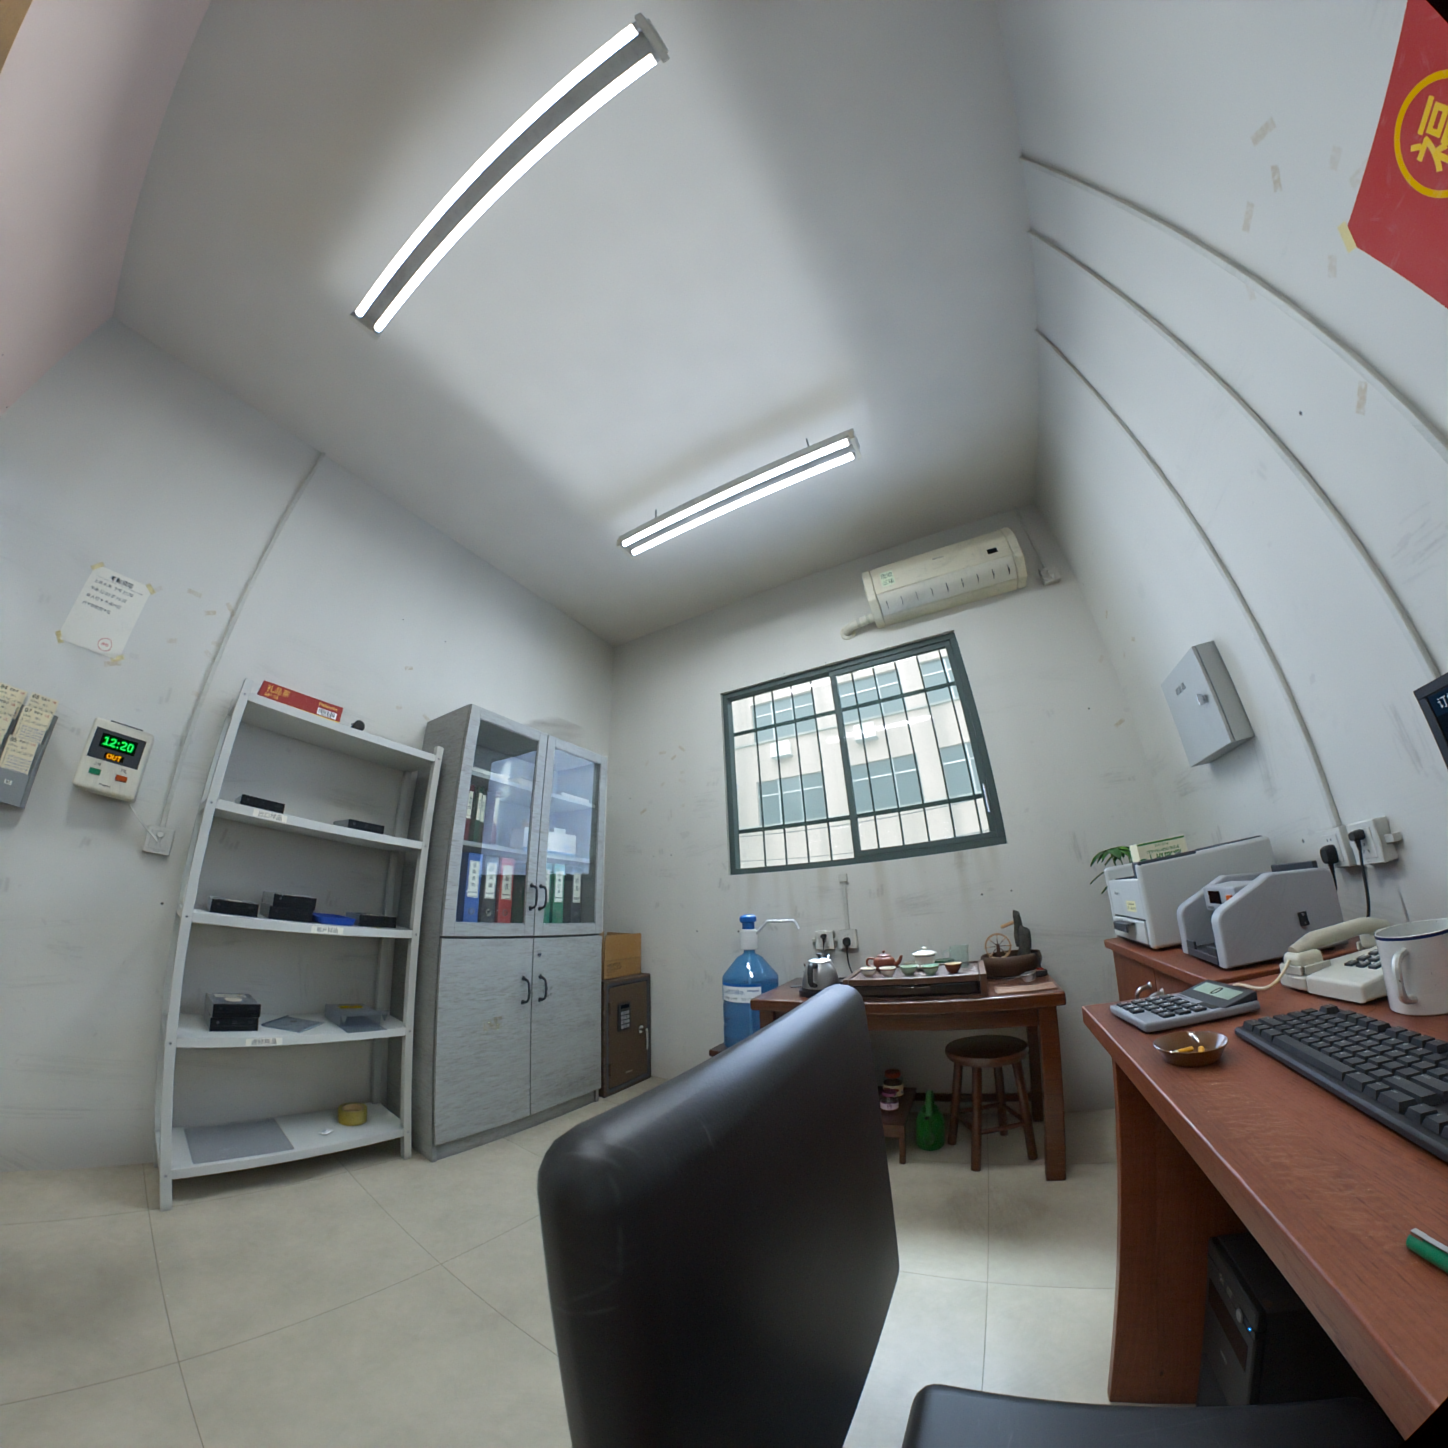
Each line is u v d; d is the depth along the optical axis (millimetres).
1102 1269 533
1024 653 1972
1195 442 773
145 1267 394
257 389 1411
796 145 892
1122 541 1337
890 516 2332
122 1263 372
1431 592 301
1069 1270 566
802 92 758
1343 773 534
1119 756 1607
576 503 2255
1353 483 392
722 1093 187
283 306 1146
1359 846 465
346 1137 1062
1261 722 792
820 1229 198
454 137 813
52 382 785
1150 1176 414
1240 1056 284
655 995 2413
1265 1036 277
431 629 2204
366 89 640
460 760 1792
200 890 1122
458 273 1195
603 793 2478
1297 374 421
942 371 1550
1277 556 627
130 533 1067
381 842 1495
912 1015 1341
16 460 721
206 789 1192
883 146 866
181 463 1224
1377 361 272
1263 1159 151
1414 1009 184
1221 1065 285
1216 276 485
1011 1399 181
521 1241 859
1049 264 1017
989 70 622
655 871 2700
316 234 965
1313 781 624
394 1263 685
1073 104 525
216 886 1170
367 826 1522
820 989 1566
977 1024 1223
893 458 1982
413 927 1505
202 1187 705
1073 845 1614
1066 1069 1323
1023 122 706
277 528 1571
